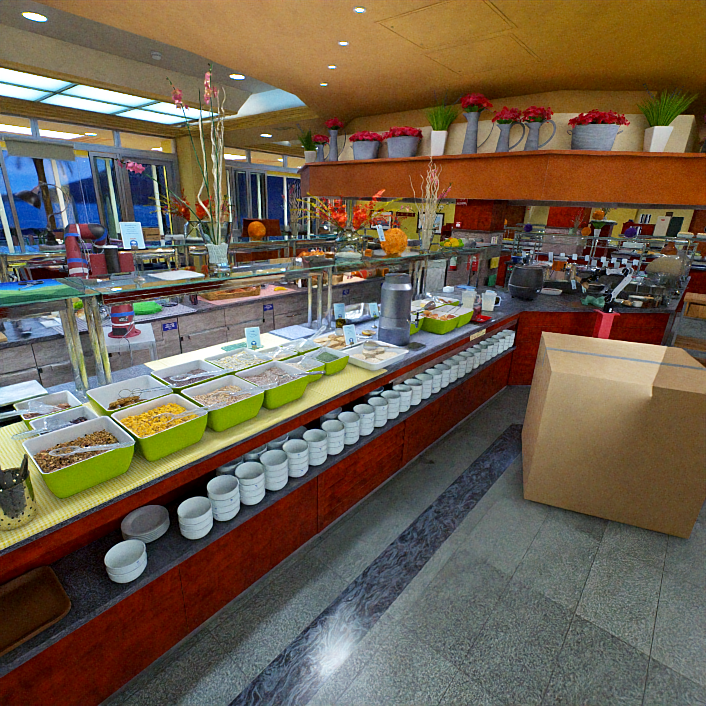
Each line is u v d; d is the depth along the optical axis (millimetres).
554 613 1937
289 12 2515
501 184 3856
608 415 2351
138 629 1547
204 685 1599
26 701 1291
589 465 2479
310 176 5377
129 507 1390
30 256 2931
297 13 2525
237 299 4084
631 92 3848
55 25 3850
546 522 2505
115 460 1334
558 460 2537
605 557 2264
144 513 1719
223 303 3901
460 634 1826
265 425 1728
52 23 3808
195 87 5392
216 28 2786
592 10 2358
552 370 2395
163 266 5586
